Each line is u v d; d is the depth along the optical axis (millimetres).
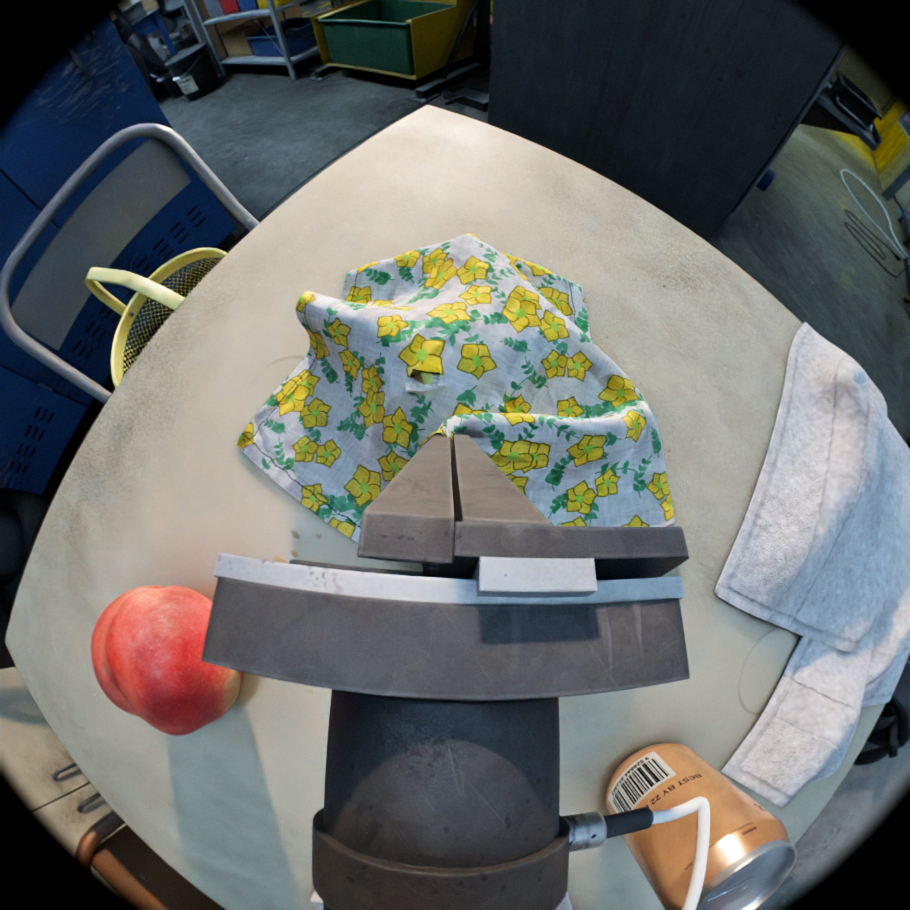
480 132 296
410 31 1054
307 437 226
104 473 223
